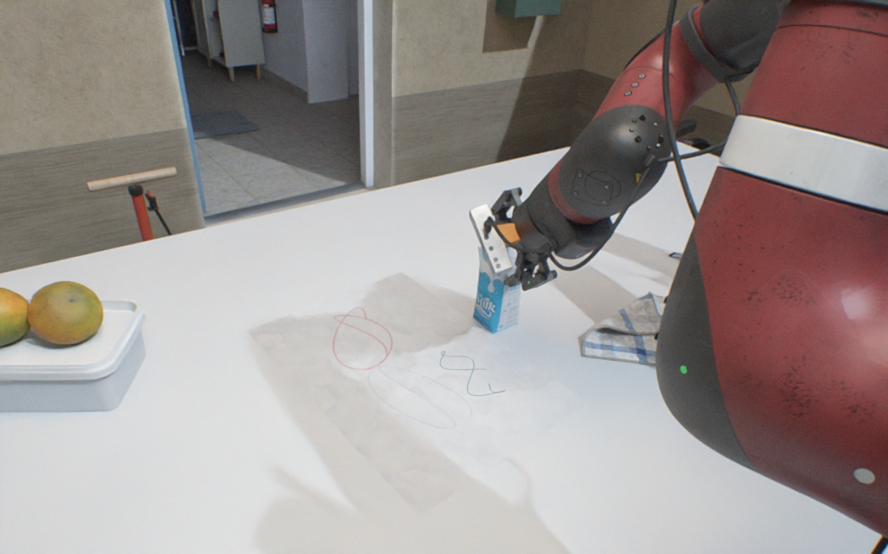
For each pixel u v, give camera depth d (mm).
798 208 333
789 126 332
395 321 967
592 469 740
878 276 342
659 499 709
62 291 744
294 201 3071
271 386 828
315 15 4158
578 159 628
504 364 894
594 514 686
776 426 346
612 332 970
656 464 752
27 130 2091
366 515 668
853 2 308
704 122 3076
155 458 716
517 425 794
